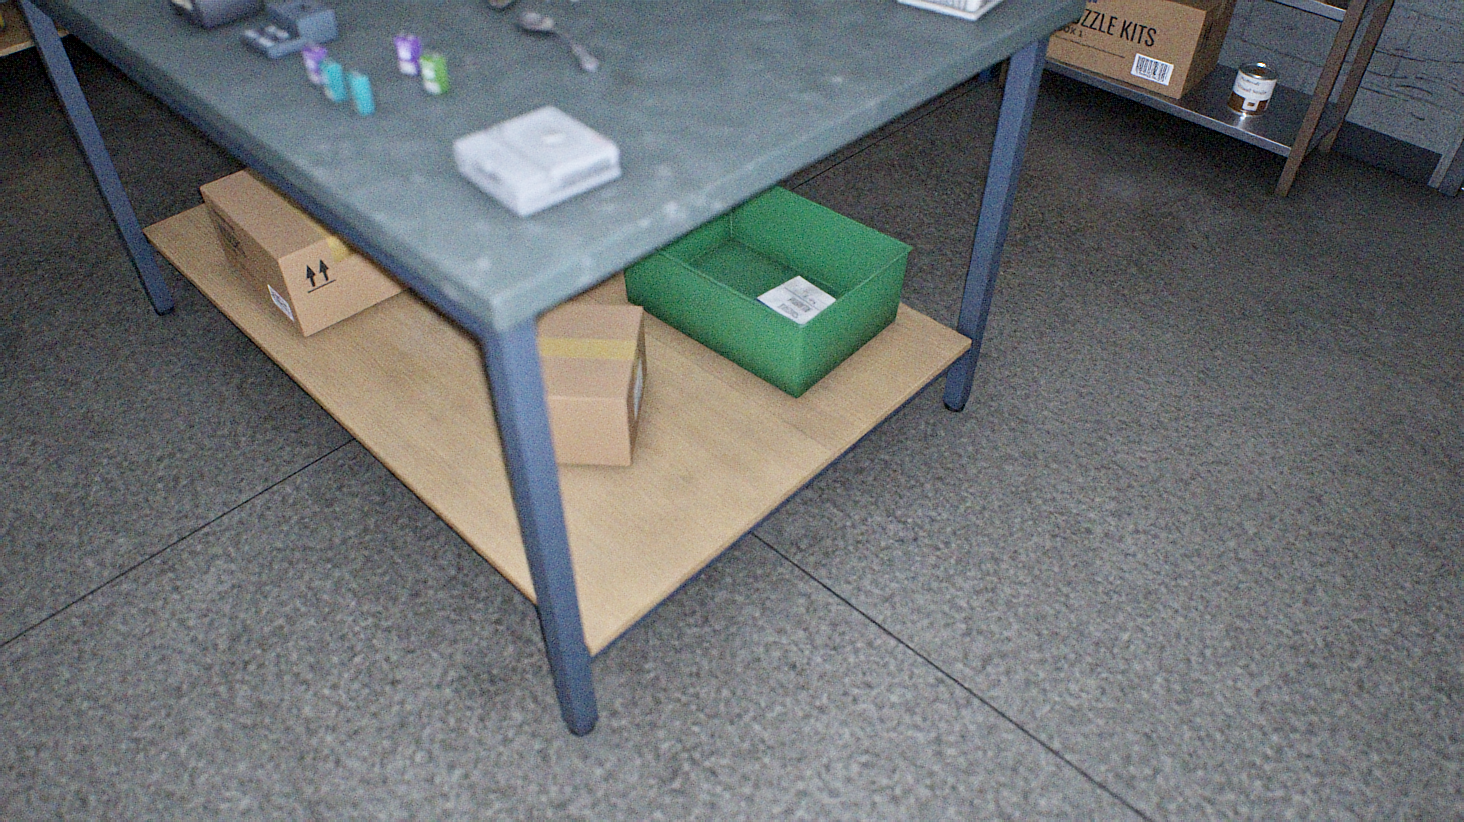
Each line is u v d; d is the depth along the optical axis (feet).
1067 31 9.554
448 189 3.368
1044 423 6.602
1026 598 5.557
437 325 6.240
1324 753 4.855
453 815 4.600
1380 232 8.426
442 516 5.138
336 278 6.082
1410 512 6.046
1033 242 8.191
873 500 6.086
